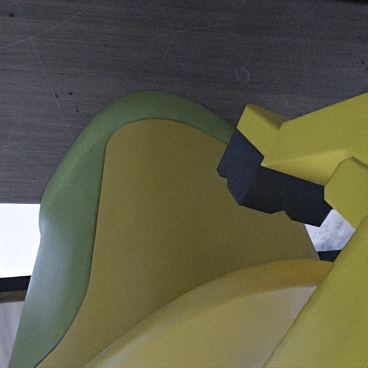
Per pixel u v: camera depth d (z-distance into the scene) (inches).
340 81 8.30
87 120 7.88
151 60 7.62
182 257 3.47
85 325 3.22
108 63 7.53
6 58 7.25
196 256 3.53
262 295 2.20
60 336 3.46
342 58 8.12
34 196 8.32
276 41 7.81
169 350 2.35
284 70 8.05
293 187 2.58
